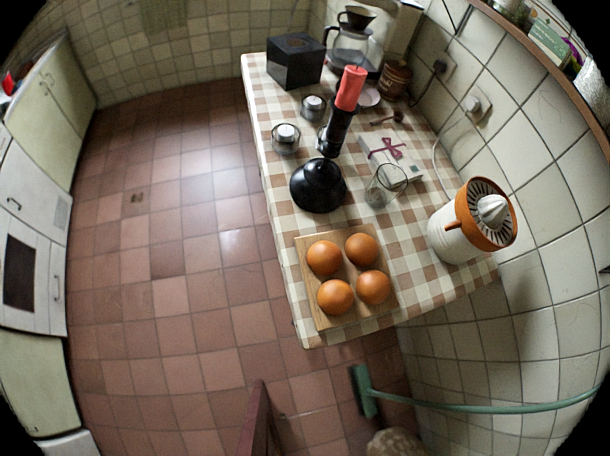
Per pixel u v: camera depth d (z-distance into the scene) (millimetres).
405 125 688
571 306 301
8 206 584
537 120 341
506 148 455
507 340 502
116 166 1372
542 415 294
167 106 1613
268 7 1280
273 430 773
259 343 1097
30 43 548
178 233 1255
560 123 281
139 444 780
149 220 1263
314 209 521
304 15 1393
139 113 1569
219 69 1685
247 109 1655
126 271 1137
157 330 1051
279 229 512
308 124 636
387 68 630
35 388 473
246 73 708
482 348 603
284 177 562
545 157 349
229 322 1117
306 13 1379
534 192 401
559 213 338
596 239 237
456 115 589
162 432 842
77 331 957
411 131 681
